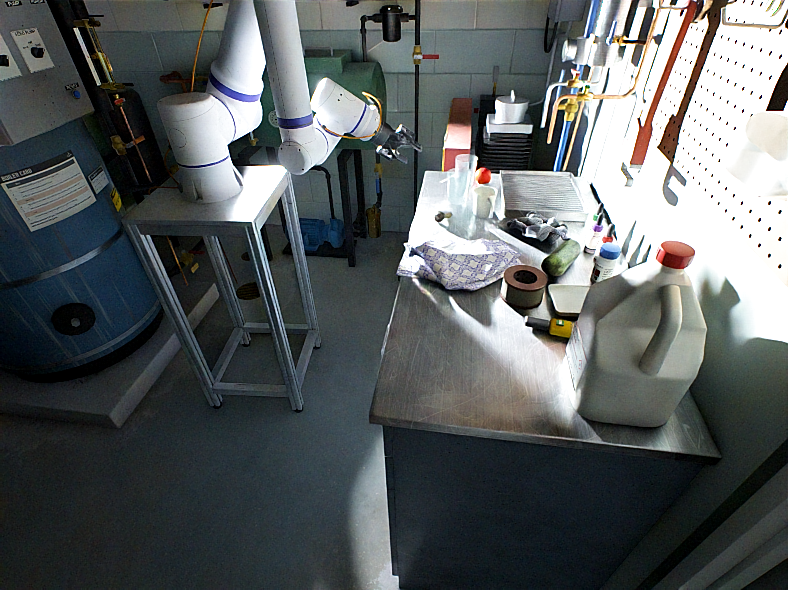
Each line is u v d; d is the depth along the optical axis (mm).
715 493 662
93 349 1786
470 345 847
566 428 694
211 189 1299
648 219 967
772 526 560
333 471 1594
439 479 849
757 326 601
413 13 2153
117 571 1348
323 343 2126
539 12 2070
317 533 1423
